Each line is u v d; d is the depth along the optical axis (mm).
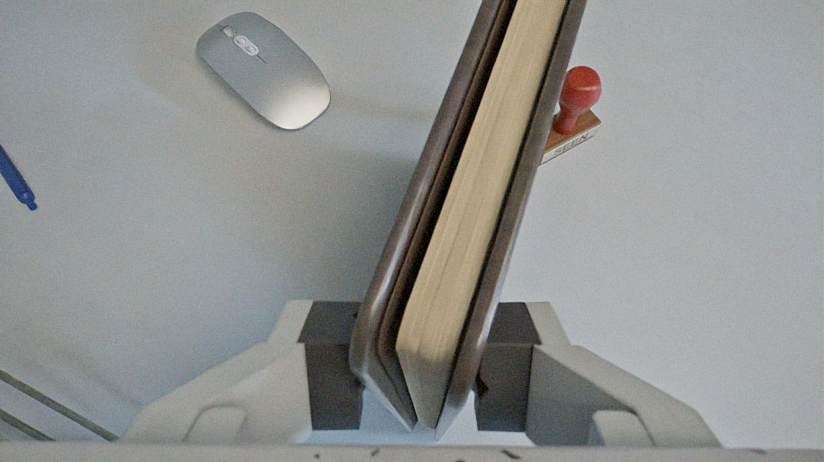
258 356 79
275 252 330
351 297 317
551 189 342
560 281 317
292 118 358
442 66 384
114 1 419
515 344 83
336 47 394
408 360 83
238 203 345
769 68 374
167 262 330
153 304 319
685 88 370
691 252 322
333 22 404
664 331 303
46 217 345
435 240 77
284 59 363
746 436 280
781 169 342
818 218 328
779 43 383
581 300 312
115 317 317
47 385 302
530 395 85
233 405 72
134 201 347
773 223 328
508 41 92
